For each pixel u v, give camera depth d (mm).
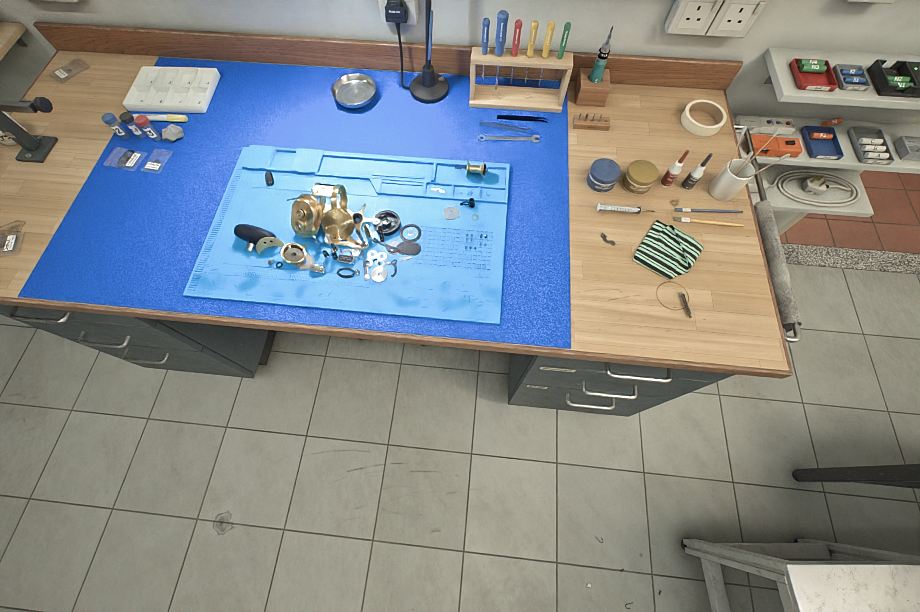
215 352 1247
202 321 803
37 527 1359
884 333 1598
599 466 1415
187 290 809
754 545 1194
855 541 1314
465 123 988
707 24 879
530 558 1306
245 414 1501
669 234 846
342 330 777
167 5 996
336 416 1494
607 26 935
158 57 1104
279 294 803
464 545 1324
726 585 1271
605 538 1326
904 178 1905
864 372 1537
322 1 950
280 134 981
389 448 1447
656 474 1403
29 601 1275
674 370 875
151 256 846
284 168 925
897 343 1581
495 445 1447
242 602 1268
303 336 1622
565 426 1470
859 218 1818
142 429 1483
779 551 1187
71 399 1531
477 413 1492
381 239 844
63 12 1039
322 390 1534
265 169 927
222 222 874
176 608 1263
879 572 883
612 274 819
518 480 1400
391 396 1521
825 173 1236
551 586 1275
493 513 1359
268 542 1333
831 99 877
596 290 805
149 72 1067
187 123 1000
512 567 1297
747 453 1426
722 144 954
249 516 1365
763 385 1521
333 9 964
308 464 1428
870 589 871
